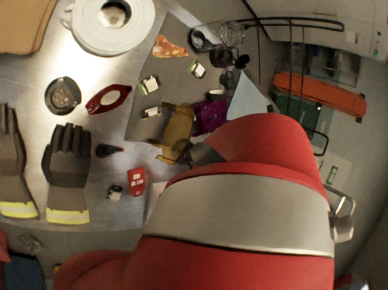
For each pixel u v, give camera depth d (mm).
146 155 431
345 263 1140
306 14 1159
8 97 157
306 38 1555
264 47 2153
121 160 385
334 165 1599
